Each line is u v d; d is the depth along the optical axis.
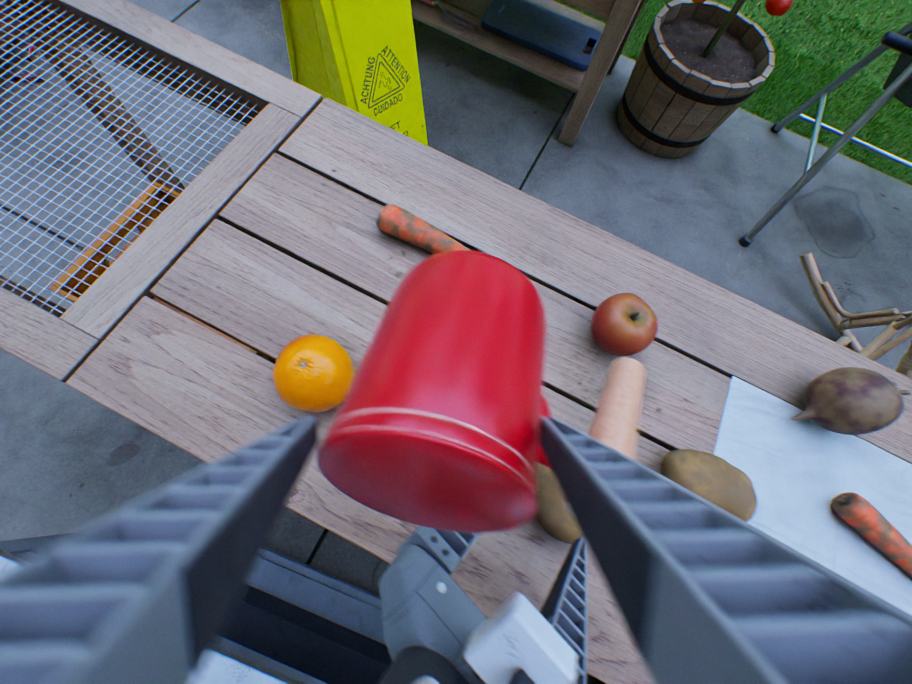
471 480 0.144
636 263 0.546
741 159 1.784
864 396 0.438
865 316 1.386
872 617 0.066
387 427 0.139
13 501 1.068
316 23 1.081
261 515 0.108
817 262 1.636
